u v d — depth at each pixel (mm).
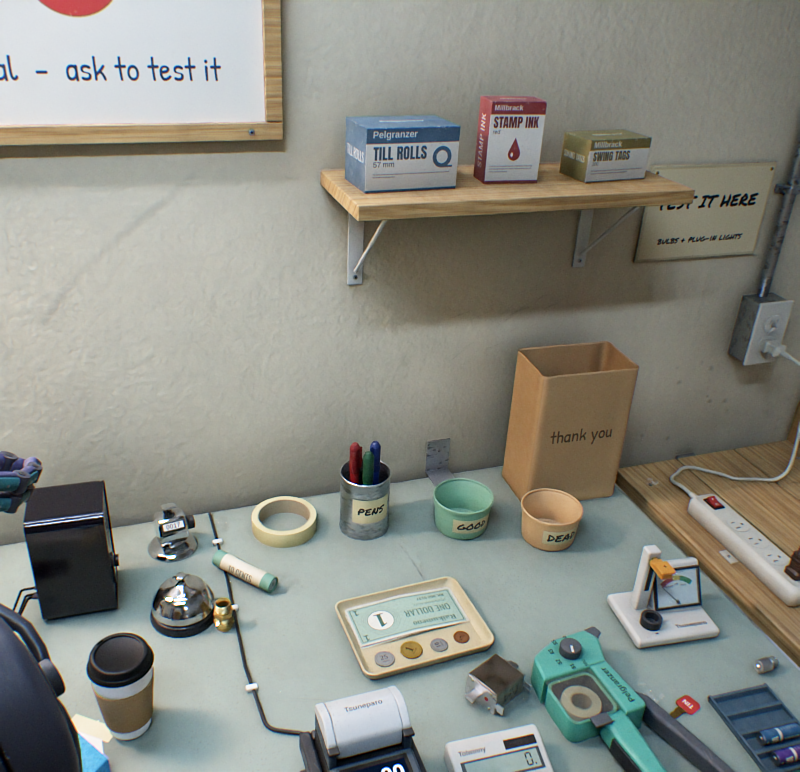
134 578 1095
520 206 989
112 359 1086
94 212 992
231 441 1205
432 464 1349
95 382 1093
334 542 1182
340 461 1288
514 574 1139
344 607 1055
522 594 1104
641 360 1399
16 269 993
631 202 1039
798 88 1247
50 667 319
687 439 1530
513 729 874
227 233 1059
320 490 1301
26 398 1072
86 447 1133
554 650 963
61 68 902
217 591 1081
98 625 1017
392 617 1043
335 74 1011
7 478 526
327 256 1119
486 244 1193
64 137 928
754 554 1188
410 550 1174
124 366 1096
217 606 1012
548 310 1285
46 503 978
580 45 1099
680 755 890
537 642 1027
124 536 1171
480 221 1172
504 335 1280
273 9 938
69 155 954
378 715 769
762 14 1168
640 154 1080
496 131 1006
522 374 1238
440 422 1318
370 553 1164
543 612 1075
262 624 1032
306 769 797
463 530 1185
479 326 1256
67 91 914
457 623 1042
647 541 1219
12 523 1149
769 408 1566
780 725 921
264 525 1209
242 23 941
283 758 863
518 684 938
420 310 1208
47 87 906
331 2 970
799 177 1301
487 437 1365
